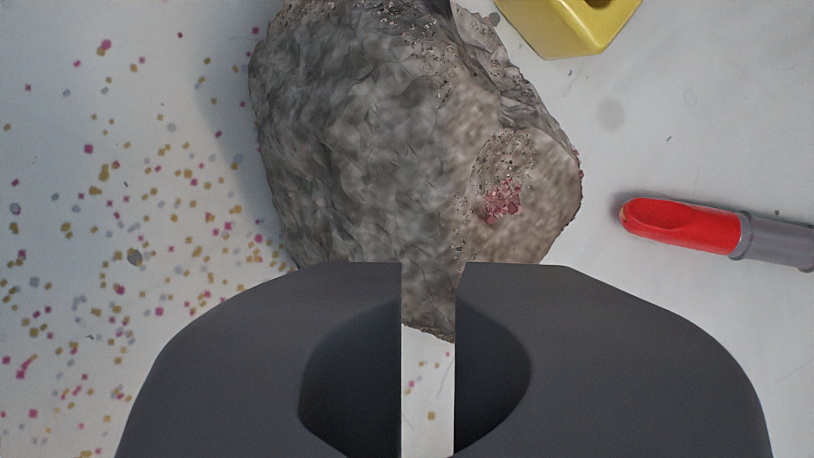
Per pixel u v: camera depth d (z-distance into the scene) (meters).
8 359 0.354
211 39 0.376
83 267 0.362
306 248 0.365
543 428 0.167
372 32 0.331
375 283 0.218
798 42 0.464
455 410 0.216
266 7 0.383
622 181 0.433
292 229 0.365
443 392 0.408
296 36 0.350
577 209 0.373
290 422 0.168
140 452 0.162
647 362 0.182
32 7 0.356
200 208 0.376
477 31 0.364
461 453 0.162
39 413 0.358
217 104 0.377
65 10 0.359
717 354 0.185
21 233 0.355
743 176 0.454
